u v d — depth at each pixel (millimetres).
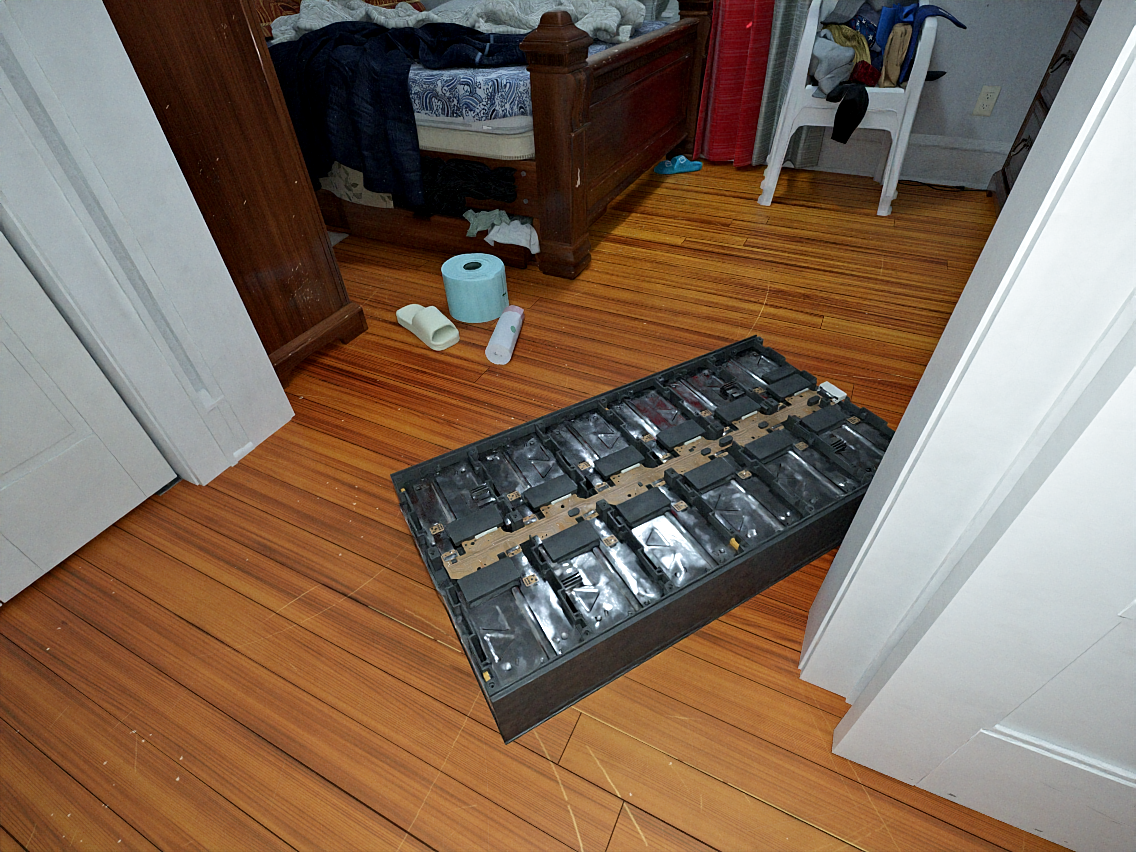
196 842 792
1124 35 369
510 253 2007
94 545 1191
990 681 611
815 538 1047
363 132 1896
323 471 1338
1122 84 364
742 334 1735
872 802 807
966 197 2531
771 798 815
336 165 2102
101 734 904
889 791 817
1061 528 464
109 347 1055
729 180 2776
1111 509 437
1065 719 616
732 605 1032
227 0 1194
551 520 1036
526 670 827
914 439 619
